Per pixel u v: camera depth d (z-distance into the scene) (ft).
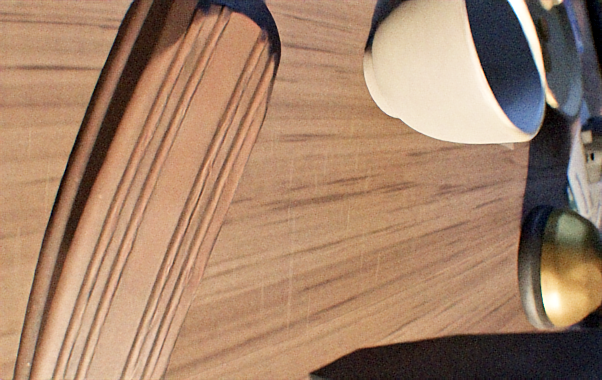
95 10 0.361
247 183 0.458
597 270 0.835
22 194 0.313
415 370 0.169
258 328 0.451
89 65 0.356
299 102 0.516
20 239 0.310
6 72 0.309
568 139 1.210
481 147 0.812
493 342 0.179
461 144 0.761
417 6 0.468
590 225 0.872
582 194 1.257
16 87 0.314
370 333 0.564
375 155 0.599
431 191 0.683
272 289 0.468
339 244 0.540
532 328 0.925
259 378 0.445
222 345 0.421
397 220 0.619
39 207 0.322
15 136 0.312
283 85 0.502
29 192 0.317
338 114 0.558
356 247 0.559
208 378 0.407
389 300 0.594
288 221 0.490
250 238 0.455
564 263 0.825
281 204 0.486
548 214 0.931
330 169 0.540
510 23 0.589
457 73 0.446
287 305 0.479
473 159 0.786
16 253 0.306
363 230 0.570
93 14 0.360
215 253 0.426
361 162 0.579
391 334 0.592
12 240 0.305
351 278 0.549
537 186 0.997
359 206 0.569
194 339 0.402
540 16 1.120
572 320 0.863
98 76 0.361
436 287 0.673
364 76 0.599
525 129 0.508
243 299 0.443
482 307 0.769
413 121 0.546
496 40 0.608
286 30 0.512
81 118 0.350
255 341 0.447
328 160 0.539
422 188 0.667
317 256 0.514
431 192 0.683
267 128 0.482
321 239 0.521
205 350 0.408
